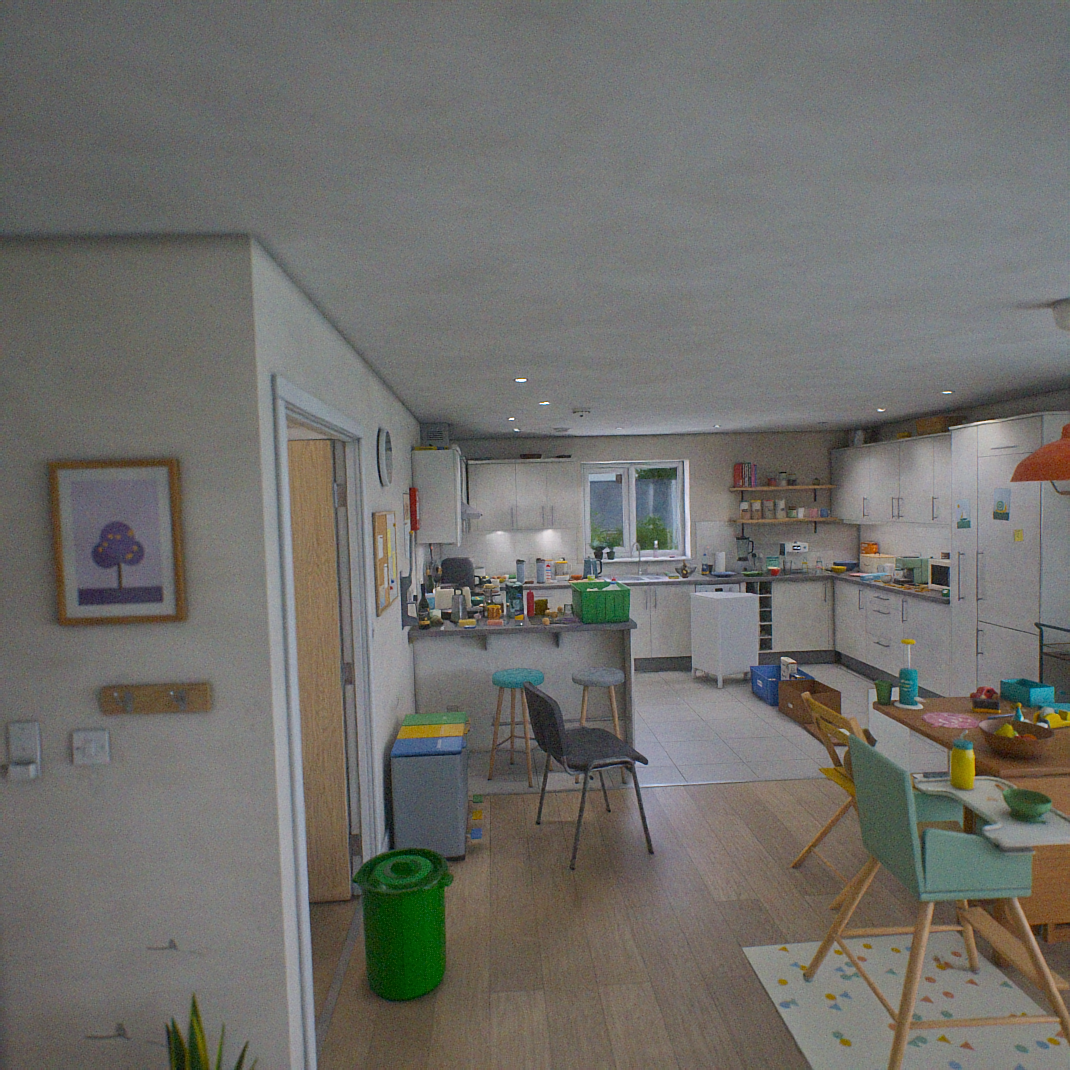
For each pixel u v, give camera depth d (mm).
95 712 1771
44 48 1016
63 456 1736
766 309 2577
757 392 4665
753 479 7407
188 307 1736
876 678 6496
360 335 2794
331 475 3028
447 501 5175
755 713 5643
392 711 3833
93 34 990
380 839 3222
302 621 3043
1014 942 2253
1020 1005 2365
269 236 1749
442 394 4365
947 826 2271
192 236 1728
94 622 1741
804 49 1071
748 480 7411
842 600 6964
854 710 5643
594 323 2712
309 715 3065
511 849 3549
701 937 2794
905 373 4072
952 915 2886
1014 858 2060
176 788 1792
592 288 2261
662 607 7030
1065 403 4907
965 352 3493
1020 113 1271
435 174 1446
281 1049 1840
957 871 2059
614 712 4356
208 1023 1826
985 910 2660
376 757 3187
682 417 6010
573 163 1416
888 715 3164
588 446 7513
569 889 3168
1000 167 1484
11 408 1724
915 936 2070
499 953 2731
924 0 970
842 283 2282
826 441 7654
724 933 2815
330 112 1206
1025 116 1281
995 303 2580
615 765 3426
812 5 974
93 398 1734
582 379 3968
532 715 3552
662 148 1365
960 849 2055
